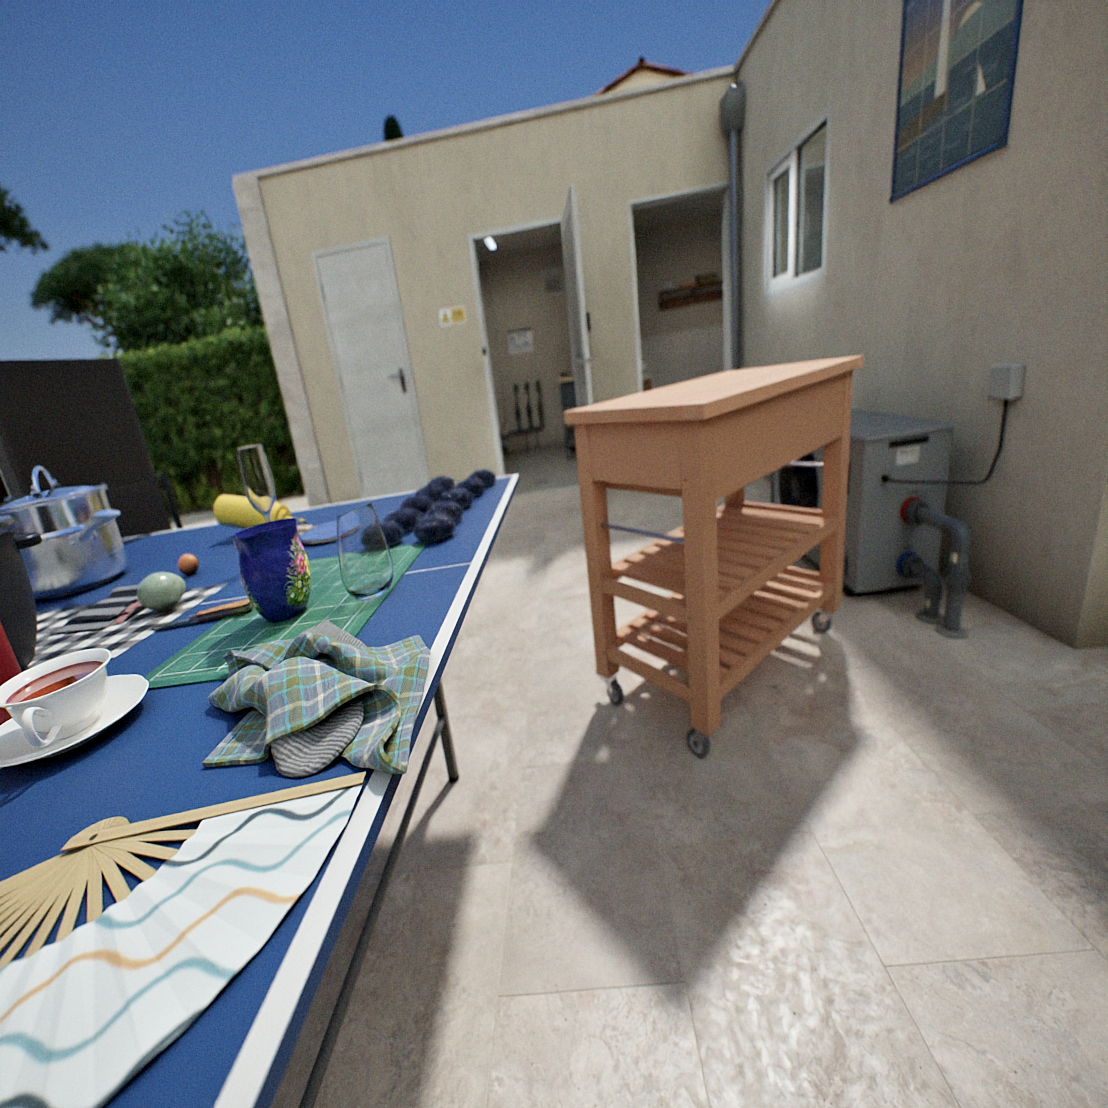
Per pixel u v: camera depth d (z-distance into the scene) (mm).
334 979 1101
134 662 721
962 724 1469
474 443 4958
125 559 1216
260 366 7734
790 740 1521
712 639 1374
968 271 1975
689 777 1454
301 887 328
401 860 1355
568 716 1798
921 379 2291
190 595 973
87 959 306
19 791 481
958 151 1957
